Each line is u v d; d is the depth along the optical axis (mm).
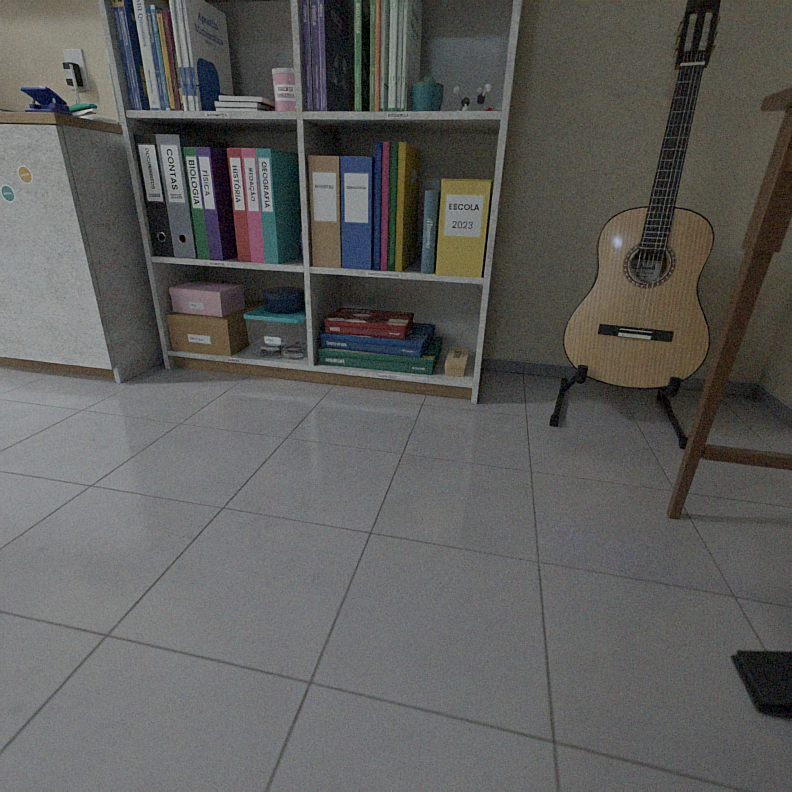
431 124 1321
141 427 1301
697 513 1015
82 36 1652
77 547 872
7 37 1709
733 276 1502
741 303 812
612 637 725
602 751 579
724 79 1327
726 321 842
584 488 1088
